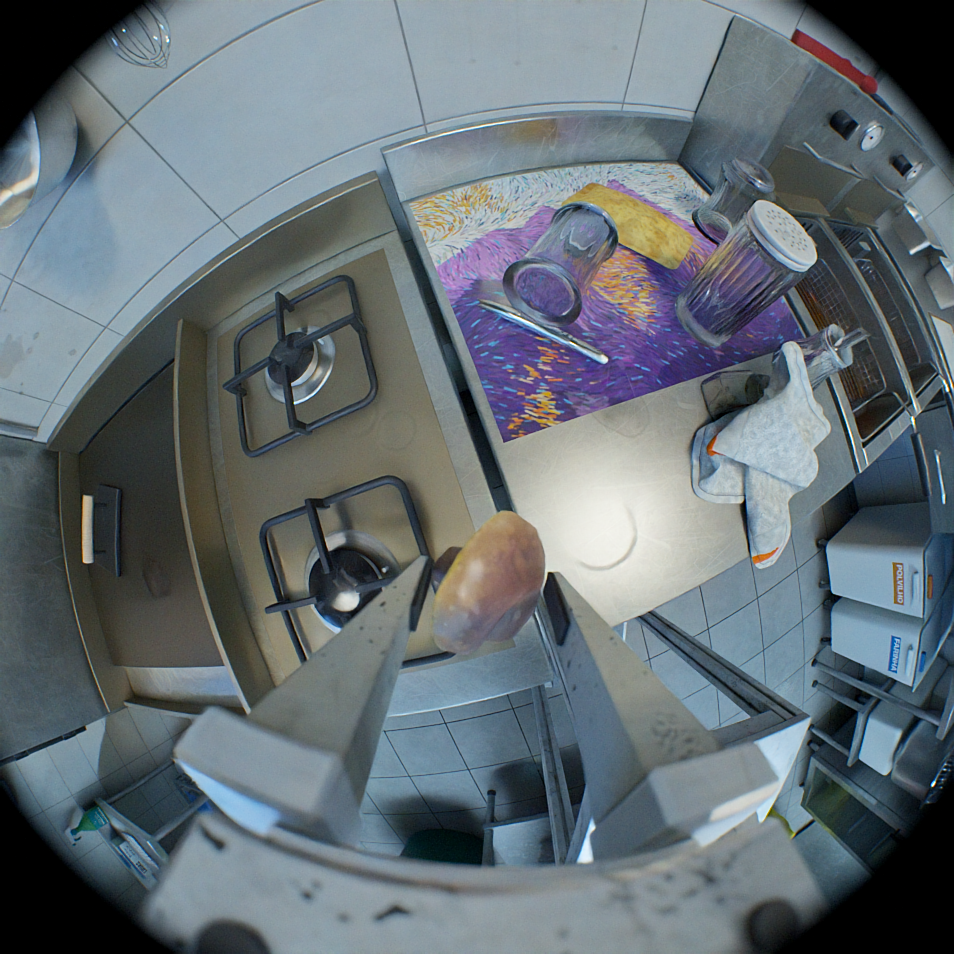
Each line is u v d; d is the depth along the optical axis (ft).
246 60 0.324
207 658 1.146
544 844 2.453
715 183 1.021
